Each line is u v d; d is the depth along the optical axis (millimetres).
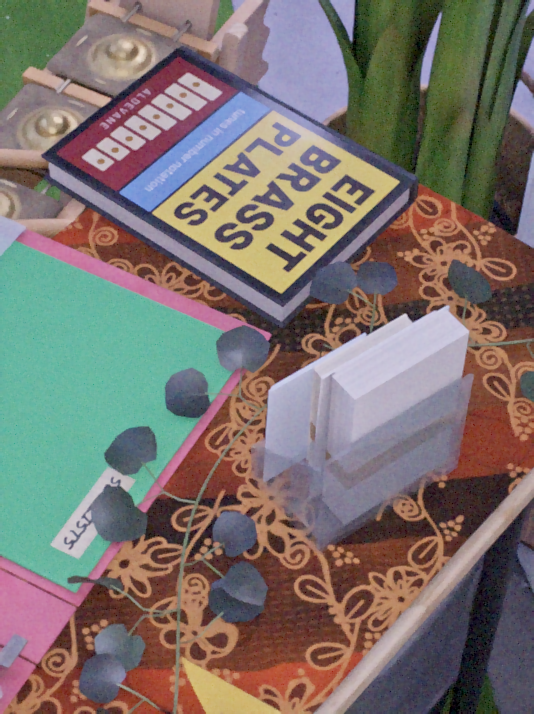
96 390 1128
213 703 984
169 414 1116
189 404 1113
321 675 999
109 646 1002
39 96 1682
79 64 1712
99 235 1226
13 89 2388
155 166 1236
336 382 958
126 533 1051
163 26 1755
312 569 1045
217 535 1045
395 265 1209
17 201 1593
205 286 1196
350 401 954
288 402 1027
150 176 1229
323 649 1010
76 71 1705
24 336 1158
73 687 991
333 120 1900
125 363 1144
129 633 1004
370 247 1221
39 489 1077
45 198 1597
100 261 1208
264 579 1040
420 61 1710
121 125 1263
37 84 1703
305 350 1158
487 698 1789
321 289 1155
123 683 992
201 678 995
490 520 1074
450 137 1673
